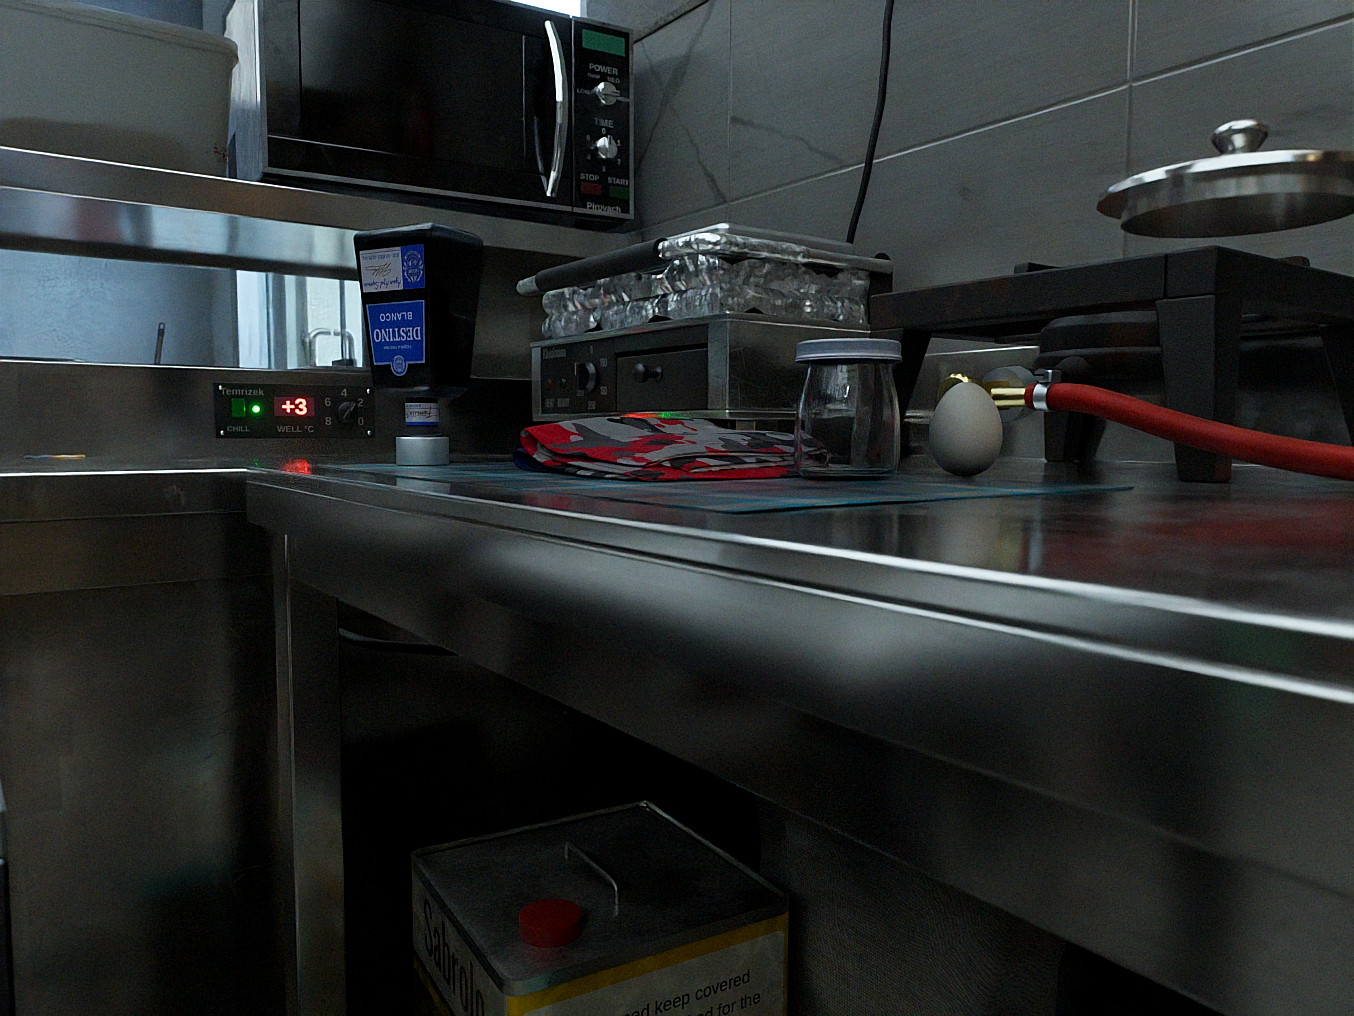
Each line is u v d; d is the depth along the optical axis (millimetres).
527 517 381
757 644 271
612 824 870
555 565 364
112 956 818
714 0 1406
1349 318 681
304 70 1566
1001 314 682
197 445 1204
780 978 726
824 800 281
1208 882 193
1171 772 177
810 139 1260
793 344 1015
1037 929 789
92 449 1139
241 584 859
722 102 1401
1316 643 157
